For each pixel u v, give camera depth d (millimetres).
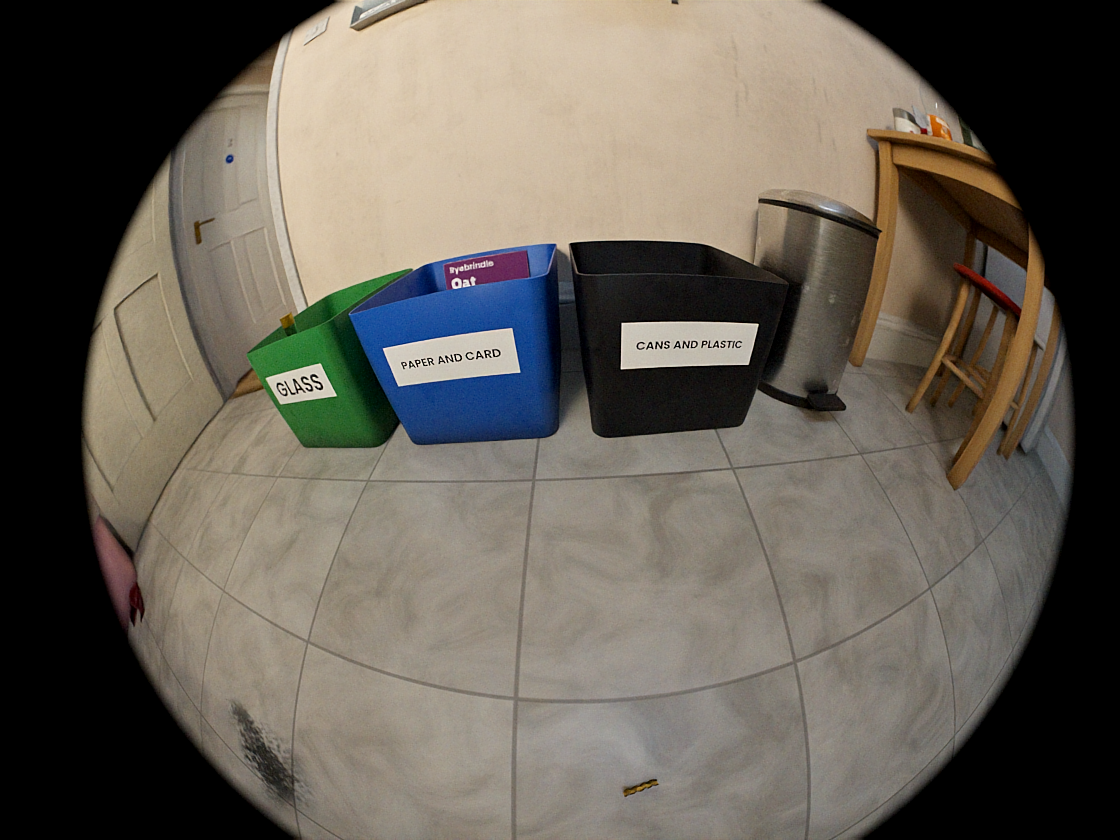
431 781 152
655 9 177
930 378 437
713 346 414
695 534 384
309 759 115
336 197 471
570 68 333
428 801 128
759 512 396
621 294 360
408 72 277
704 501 422
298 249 536
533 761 187
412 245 600
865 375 666
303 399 456
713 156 466
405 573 355
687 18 185
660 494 438
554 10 195
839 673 201
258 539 366
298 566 341
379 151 419
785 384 557
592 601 329
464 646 287
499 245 624
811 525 365
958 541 249
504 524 415
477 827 112
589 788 162
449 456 519
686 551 367
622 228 603
